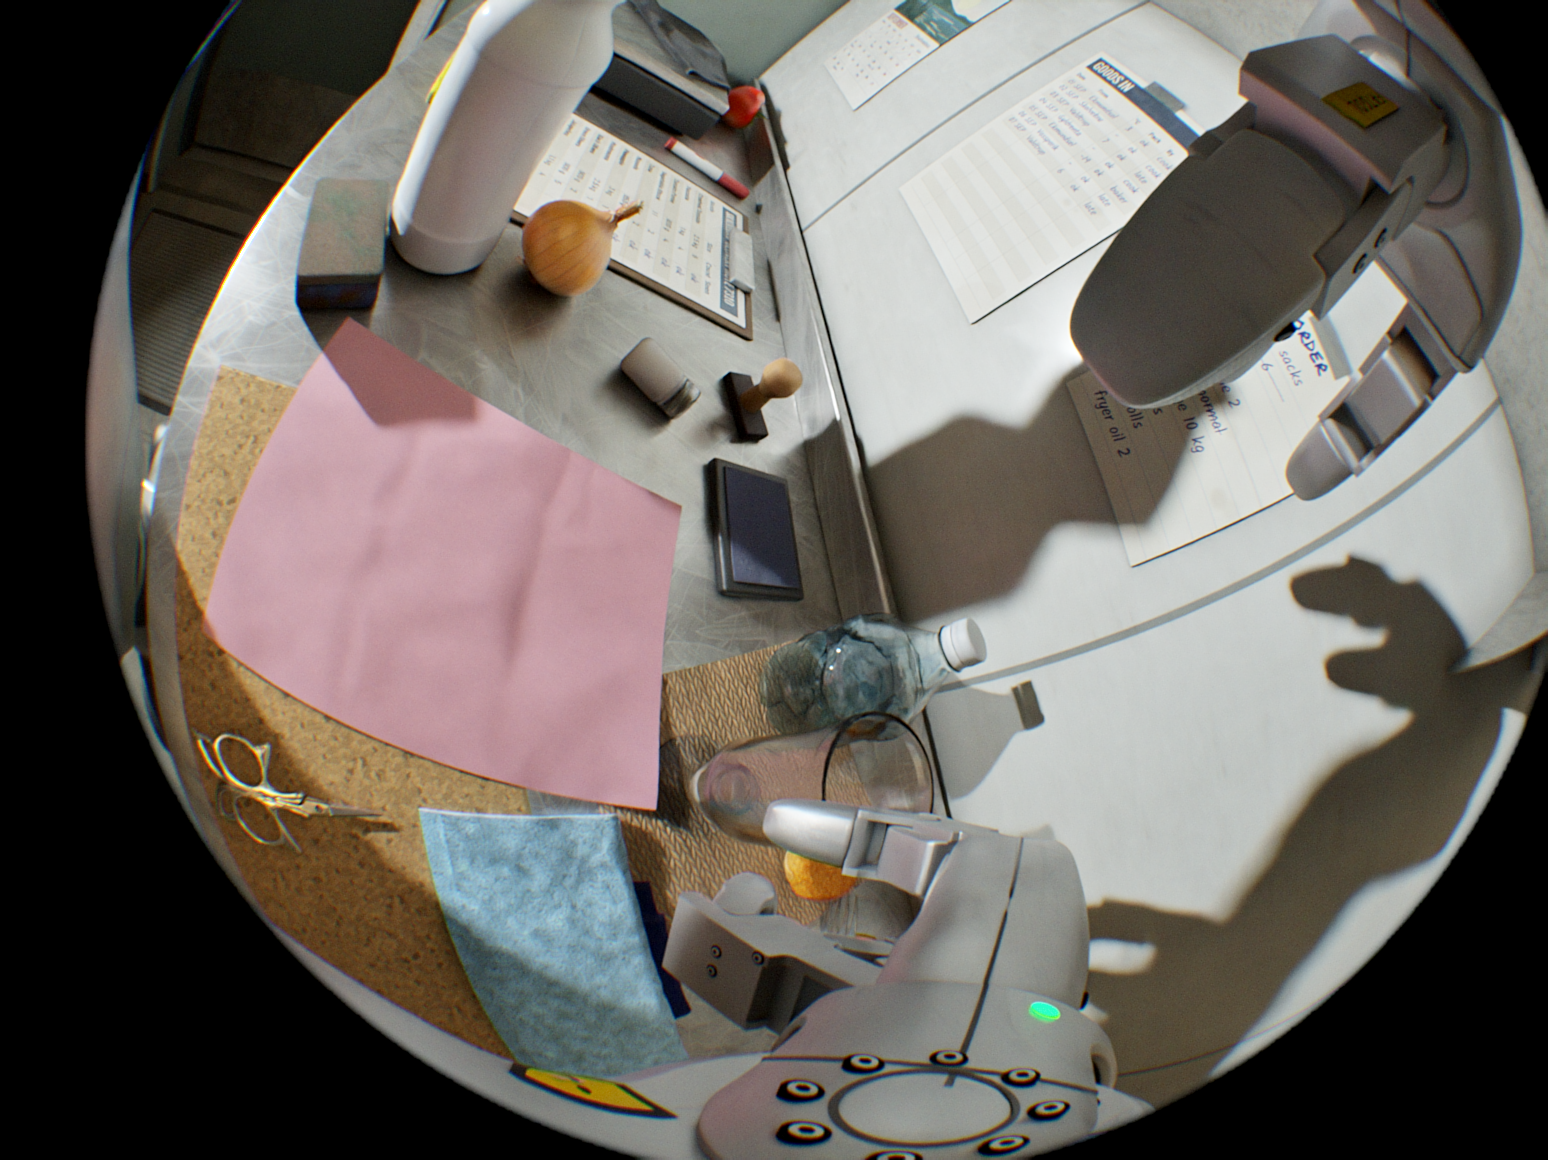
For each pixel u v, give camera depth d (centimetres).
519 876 15.0
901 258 51.8
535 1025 8.1
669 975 16.4
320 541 16.0
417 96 28.7
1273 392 26.3
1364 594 19.0
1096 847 26.3
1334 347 23.2
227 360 12.8
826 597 44.2
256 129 46.0
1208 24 27.8
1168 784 24.8
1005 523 38.9
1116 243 5.6
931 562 42.5
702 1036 14.0
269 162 59.2
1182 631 27.9
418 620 19.1
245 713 8.1
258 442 14.1
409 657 17.8
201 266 40.6
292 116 53.7
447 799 15.4
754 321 55.1
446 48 32.6
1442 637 12.6
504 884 14.1
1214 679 25.3
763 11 75.0
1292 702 20.7
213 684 6.9
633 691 26.9
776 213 64.8
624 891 18.4
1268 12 17.7
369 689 15.1
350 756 12.4
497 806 17.2
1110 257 5.6
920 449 45.6
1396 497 18.4
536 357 32.3
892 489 46.7
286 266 17.2
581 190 41.8
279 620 12.4
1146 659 29.1
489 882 13.6
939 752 37.4
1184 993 13.5
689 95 55.1
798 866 25.4
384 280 23.8
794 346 56.0
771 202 66.3
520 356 31.3
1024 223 42.4
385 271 24.0
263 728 8.7
